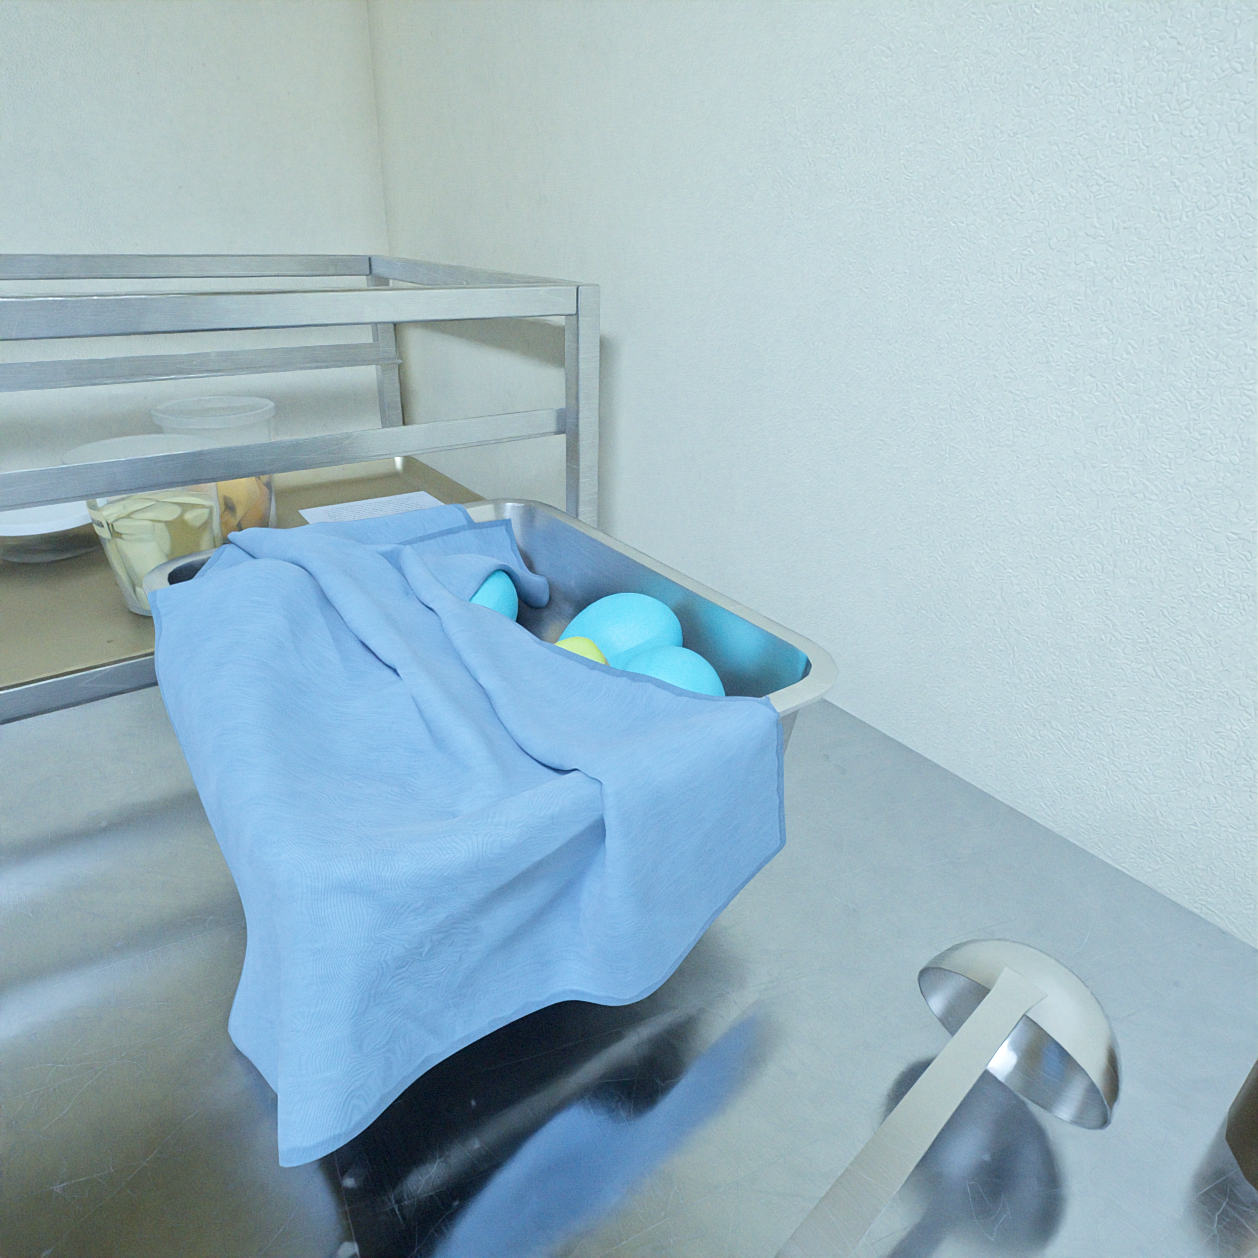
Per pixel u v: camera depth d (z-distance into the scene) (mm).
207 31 962
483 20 842
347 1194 295
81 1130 313
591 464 777
